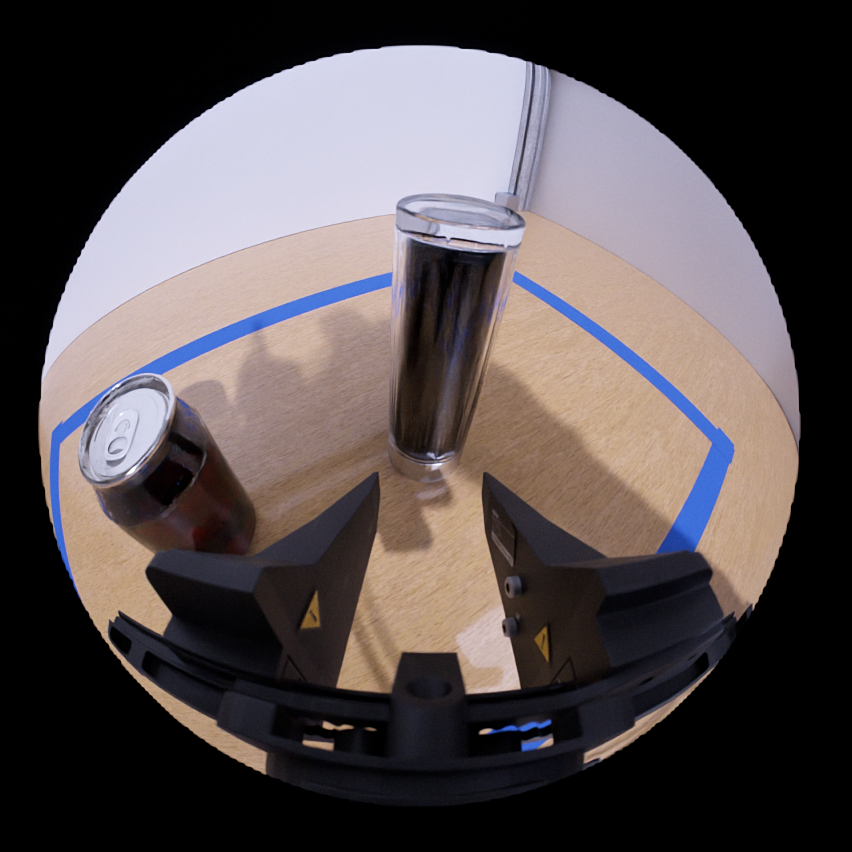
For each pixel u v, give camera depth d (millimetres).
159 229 303
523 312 342
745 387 329
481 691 132
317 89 274
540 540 78
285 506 188
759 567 160
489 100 414
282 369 259
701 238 366
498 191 614
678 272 447
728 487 218
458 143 476
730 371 345
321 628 71
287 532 178
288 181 382
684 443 246
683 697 101
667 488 215
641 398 276
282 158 347
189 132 206
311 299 327
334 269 373
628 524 195
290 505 189
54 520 133
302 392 245
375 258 397
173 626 50
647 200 419
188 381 244
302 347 277
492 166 554
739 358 382
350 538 91
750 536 184
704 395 295
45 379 233
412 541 183
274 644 52
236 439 214
